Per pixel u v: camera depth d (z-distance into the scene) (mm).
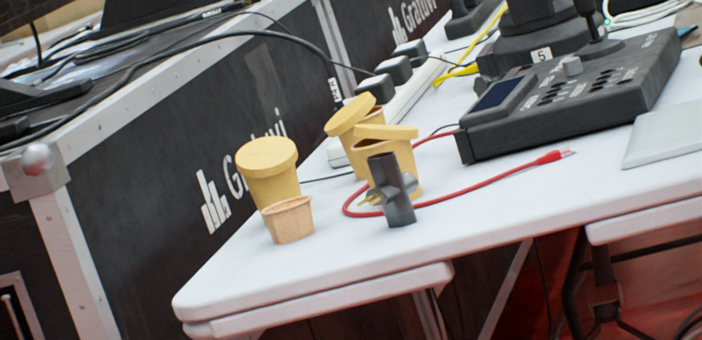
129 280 1927
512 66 2414
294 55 2668
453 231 1722
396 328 2800
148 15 2971
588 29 2165
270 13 2608
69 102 2173
